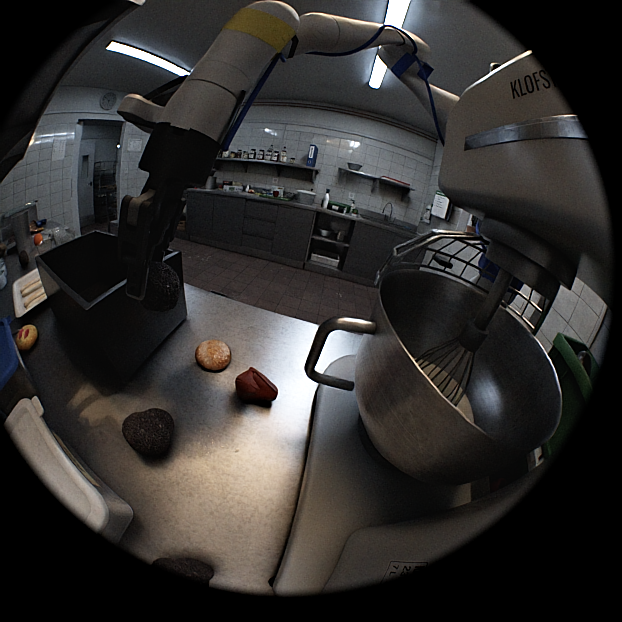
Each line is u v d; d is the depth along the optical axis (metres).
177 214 0.187
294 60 1.249
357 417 0.196
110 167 3.300
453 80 0.726
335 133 2.459
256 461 0.156
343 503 0.095
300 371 0.296
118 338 0.180
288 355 0.324
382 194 2.664
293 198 2.872
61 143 0.887
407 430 0.075
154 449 0.113
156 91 0.110
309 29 0.117
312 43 0.137
